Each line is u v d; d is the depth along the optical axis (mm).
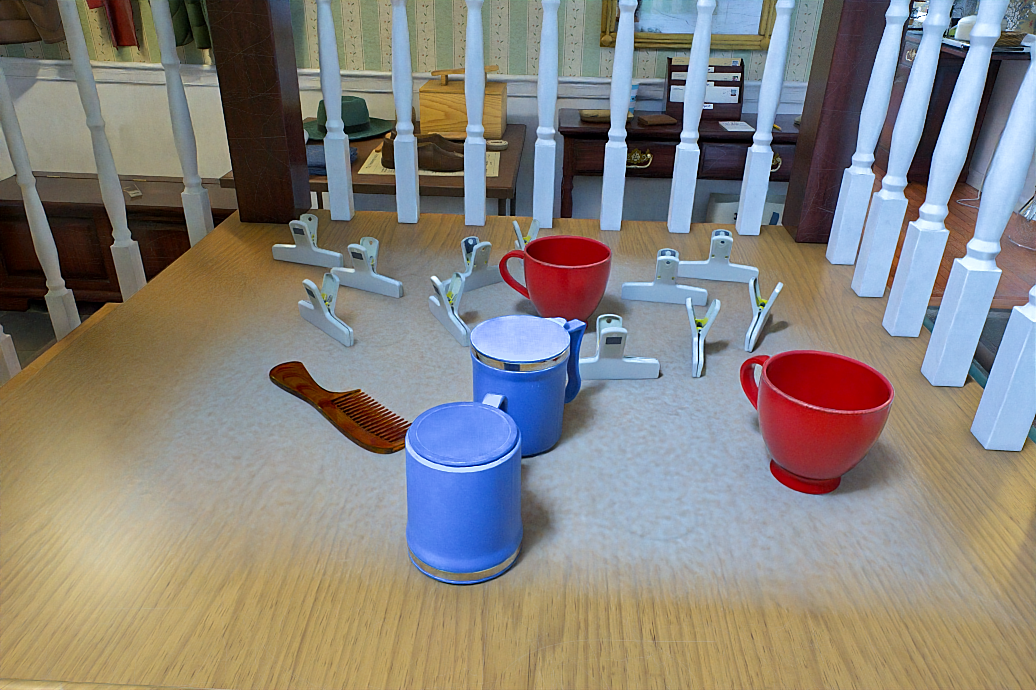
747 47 2819
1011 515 627
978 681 487
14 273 3027
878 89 998
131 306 942
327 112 1167
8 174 3243
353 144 2640
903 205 948
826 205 1151
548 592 543
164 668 483
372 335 886
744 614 529
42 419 724
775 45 1087
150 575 552
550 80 1122
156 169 3193
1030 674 492
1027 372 669
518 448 529
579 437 712
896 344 889
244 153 1167
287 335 881
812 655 500
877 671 491
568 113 2871
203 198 1246
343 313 936
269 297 973
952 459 693
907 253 874
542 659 493
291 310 940
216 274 1035
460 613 525
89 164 3201
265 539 586
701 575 560
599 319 793
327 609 526
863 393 653
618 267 1083
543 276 843
